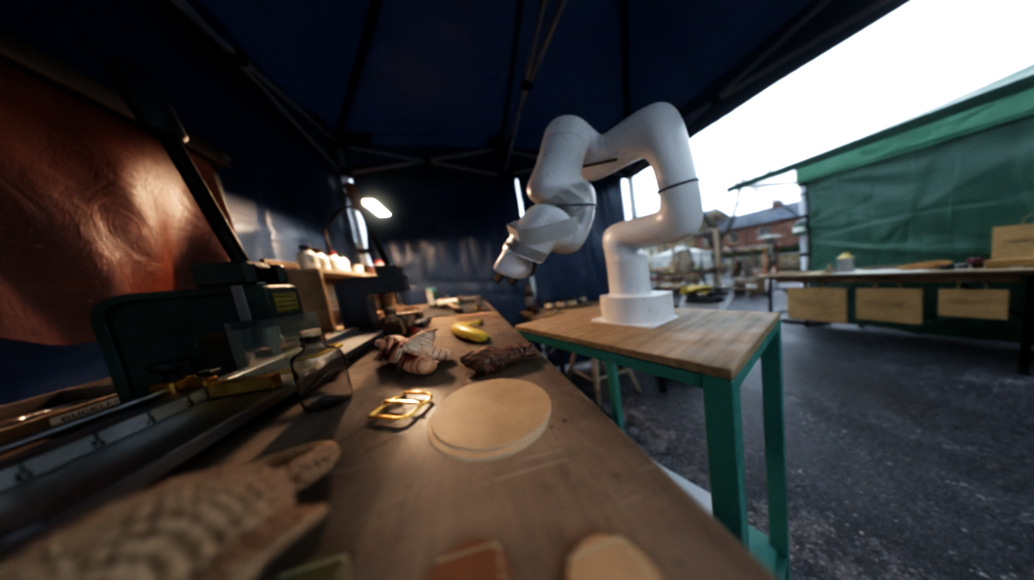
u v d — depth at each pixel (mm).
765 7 840
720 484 253
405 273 1479
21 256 278
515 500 107
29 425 202
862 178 1912
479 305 819
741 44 970
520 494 110
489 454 134
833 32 771
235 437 179
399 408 200
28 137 295
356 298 585
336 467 138
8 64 286
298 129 1004
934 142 1604
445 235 1510
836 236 2094
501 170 1498
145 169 397
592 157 397
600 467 121
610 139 362
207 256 477
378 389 243
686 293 1851
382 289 597
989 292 1228
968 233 1551
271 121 869
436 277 1523
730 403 232
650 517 95
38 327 276
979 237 1521
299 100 1044
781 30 899
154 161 413
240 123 721
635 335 372
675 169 324
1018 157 1379
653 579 74
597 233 1735
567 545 88
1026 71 1574
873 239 1905
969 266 1295
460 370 275
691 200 338
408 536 96
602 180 1712
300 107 1077
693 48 1006
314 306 638
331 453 126
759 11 852
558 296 1707
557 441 143
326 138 1275
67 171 318
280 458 139
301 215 936
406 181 1434
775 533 485
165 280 401
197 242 469
